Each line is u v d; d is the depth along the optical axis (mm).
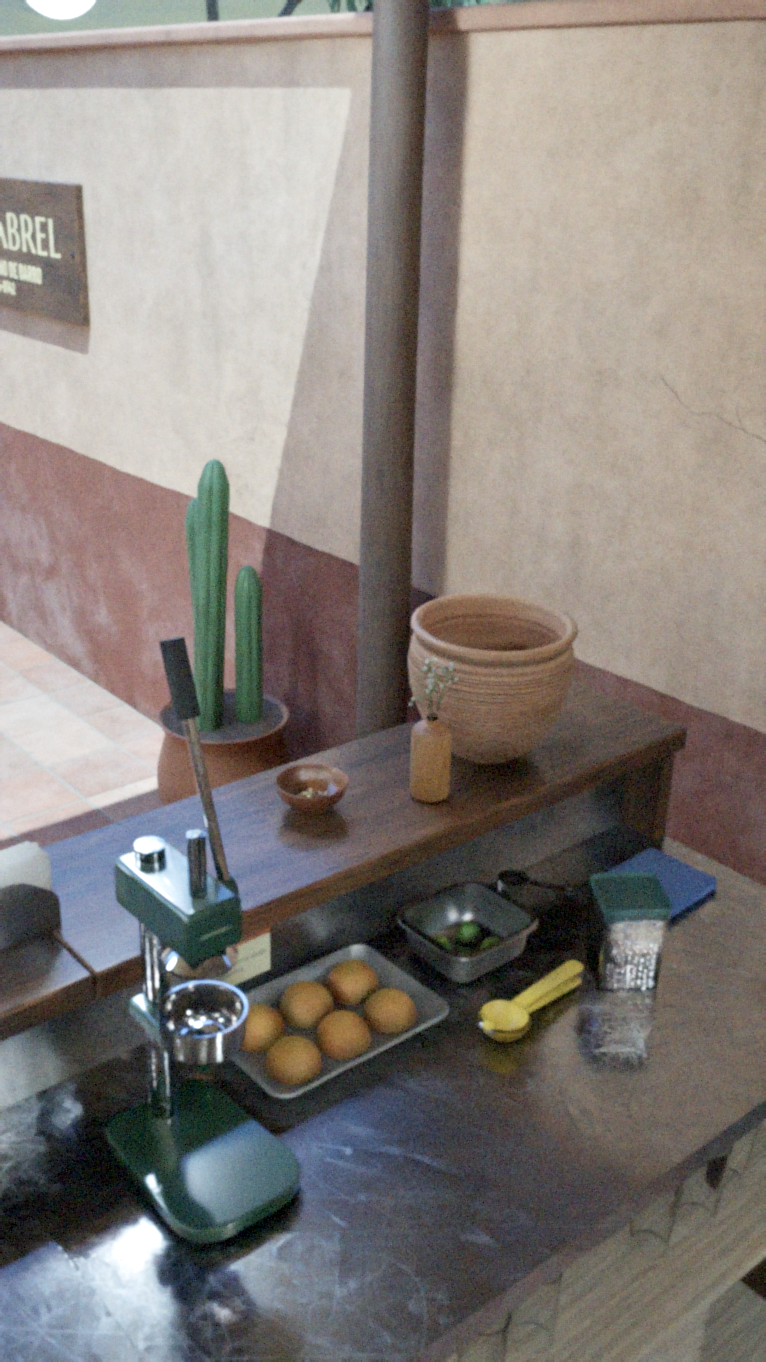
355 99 3168
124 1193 1486
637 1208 1518
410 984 1836
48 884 1599
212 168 3690
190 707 1392
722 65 2388
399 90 2792
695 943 1974
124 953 1577
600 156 2648
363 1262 1404
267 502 3871
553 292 2830
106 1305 1344
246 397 3827
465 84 2883
